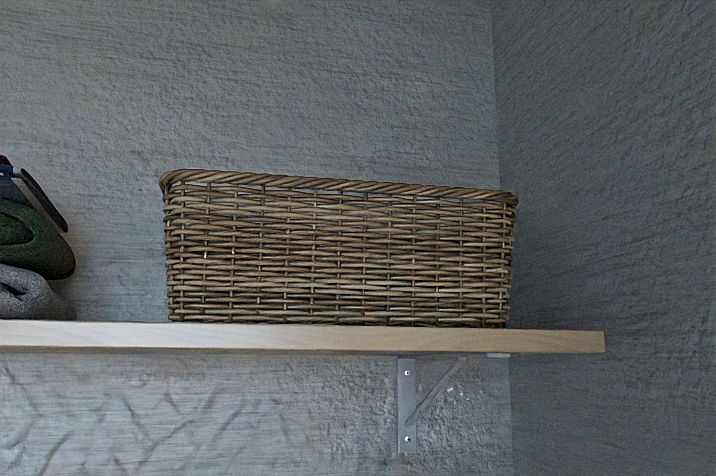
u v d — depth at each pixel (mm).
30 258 497
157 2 771
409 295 520
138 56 750
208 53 775
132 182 717
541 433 715
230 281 487
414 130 833
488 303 537
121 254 697
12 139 690
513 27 840
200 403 687
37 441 636
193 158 742
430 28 875
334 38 829
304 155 782
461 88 868
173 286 489
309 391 722
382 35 851
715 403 478
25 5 725
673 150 537
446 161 837
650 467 542
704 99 506
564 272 688
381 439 734
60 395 650
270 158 769
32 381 646
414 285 520
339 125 804
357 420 731
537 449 721
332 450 715
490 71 888
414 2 877
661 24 560
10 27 715
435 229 527
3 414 632
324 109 803
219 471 677
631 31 600
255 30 800
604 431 605
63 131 707
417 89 848
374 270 514
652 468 539
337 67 821
